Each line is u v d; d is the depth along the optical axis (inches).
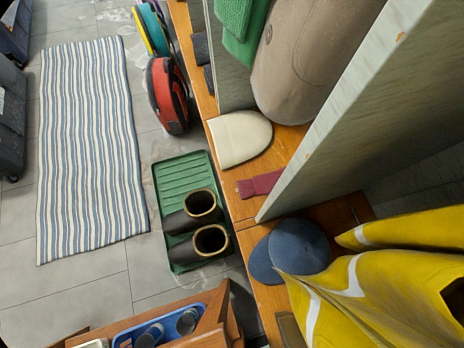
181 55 58.40
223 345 10.16
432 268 5.10
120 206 43.43
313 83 10.04
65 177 45.26
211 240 40.05
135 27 61.70
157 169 46.26
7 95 45.41
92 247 40.41
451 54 3.90
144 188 45.18
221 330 10.38
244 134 28.69
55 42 58.90
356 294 10.86
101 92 53.16
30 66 55.79
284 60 10.31
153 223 42.73
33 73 55.01
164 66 35.81
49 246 40.34
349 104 4.58
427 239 5.85
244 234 25.30
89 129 49.46
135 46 59.15
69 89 53.23
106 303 37.74
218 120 29.30
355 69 4.14
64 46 57.63
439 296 4.48
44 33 60.00
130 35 60.55
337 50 8.30
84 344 28.13
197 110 52.27
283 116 12.73
